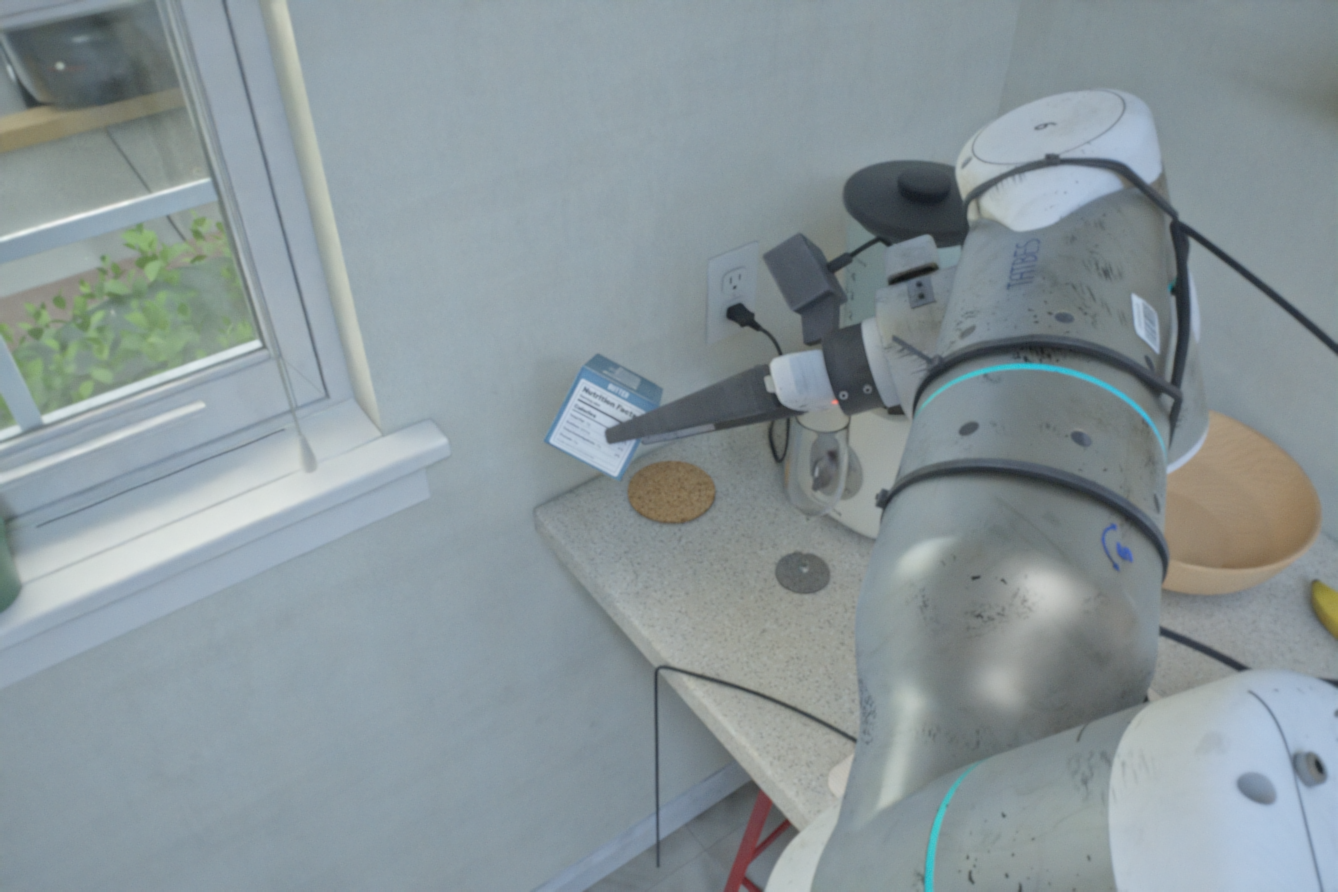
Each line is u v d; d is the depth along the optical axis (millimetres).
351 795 1282
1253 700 232
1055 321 421
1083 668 332
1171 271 536
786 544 1139
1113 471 367
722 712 977
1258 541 1101
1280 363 1124
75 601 850
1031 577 333
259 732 1126
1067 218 476
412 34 806
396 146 850
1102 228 469
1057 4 1174
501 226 955
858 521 1125
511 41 859
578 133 949
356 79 799
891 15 1100
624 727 1586
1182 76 1088
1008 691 331
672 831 1868
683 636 1044
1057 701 331
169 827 1123
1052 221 477
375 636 1152
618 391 765
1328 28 952
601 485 1209
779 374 695
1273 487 1121
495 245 963
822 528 1157
